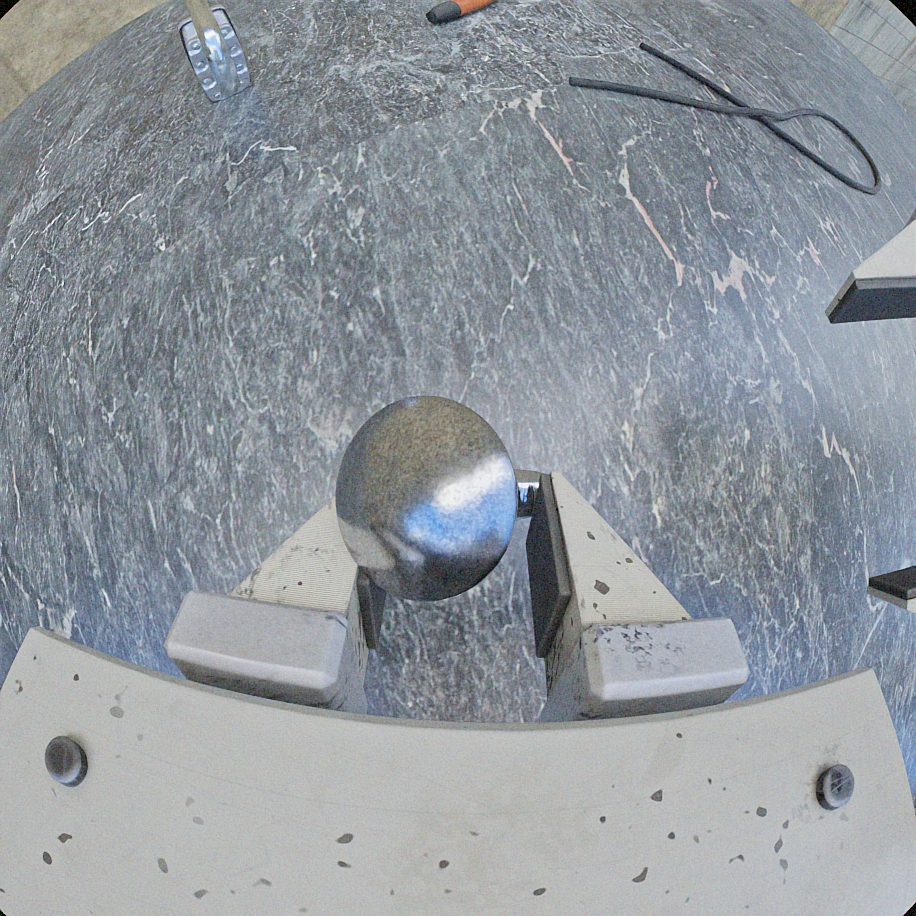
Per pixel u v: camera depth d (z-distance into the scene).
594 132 0.173
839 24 0.512
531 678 0.139
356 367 0.151
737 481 0.151
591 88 0.179
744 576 0.146
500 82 0.177
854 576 0.148
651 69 0.187
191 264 0.156
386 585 0.067
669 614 0.064
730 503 0.150
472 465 0.060
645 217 0.166
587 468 0.149
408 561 0.063
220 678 0.052
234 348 0.151
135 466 0.143
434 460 0.061
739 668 0.051
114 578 0.137
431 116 0.170
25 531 0.137
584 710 0.054
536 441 0.150
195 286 0.154
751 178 0.176
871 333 0.167
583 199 0.166
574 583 0.069
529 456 0.149
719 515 0.149
